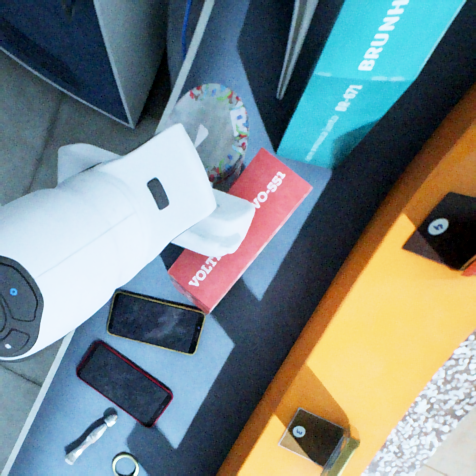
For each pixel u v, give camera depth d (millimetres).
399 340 472
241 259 411
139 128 1111
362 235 547
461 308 458
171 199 275
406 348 472
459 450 1098
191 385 629
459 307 458
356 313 475
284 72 535
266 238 405
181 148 259
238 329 605
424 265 457
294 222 571
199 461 646
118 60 831
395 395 481
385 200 537
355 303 473
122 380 637
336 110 443
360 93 417
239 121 428
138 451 661
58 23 824
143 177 271
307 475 512
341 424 496
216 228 329
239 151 431
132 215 270
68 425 675
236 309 601
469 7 526
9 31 977
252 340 604
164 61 1080
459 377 595
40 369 1264
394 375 478
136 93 971
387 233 459
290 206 397
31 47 970
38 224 210
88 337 646
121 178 274
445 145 464
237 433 629
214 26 557
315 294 580
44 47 932
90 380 646
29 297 203
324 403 495
